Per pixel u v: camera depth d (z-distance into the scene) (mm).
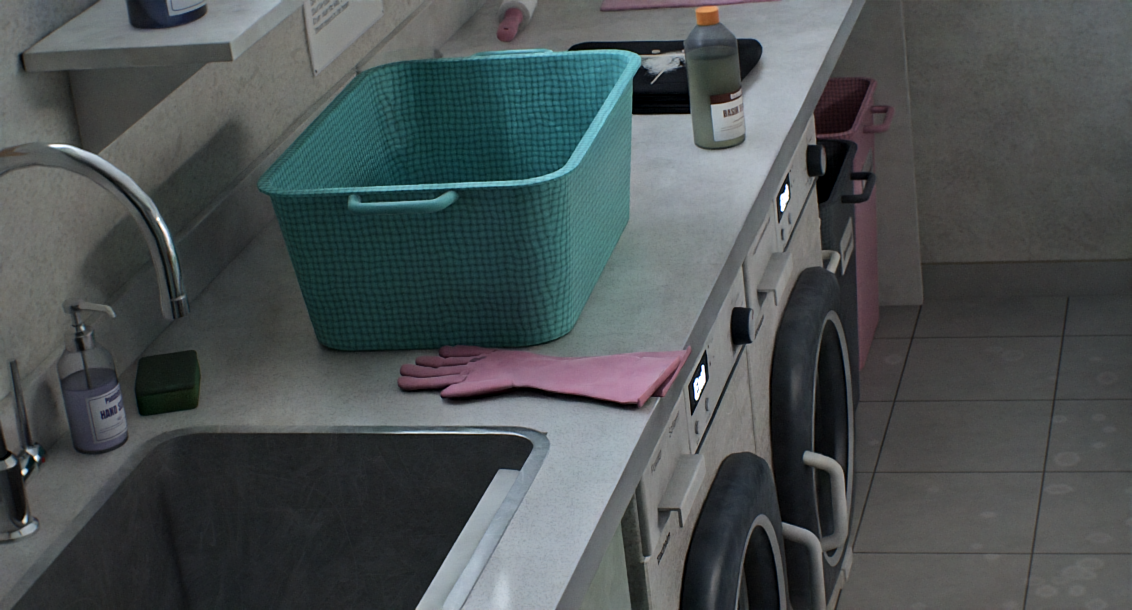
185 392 2584
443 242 2599
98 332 2653
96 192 2694
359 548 2529
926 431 4423
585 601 2388
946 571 3925
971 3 4756
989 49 4782
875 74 4818
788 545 3299
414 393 2564
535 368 2549
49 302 2580
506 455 2448
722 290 2795
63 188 2616
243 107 3104
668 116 3361
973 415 4462
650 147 3242
